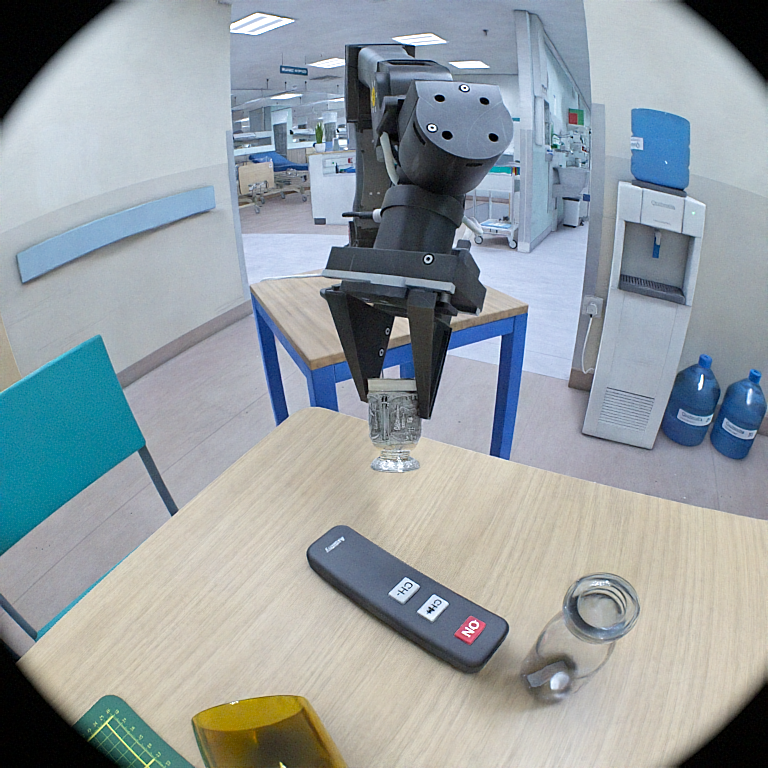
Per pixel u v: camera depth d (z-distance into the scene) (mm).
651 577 293
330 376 591
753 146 1001
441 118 213
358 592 291
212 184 2277
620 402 1486
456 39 4180
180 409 1881
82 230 1561
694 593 267
